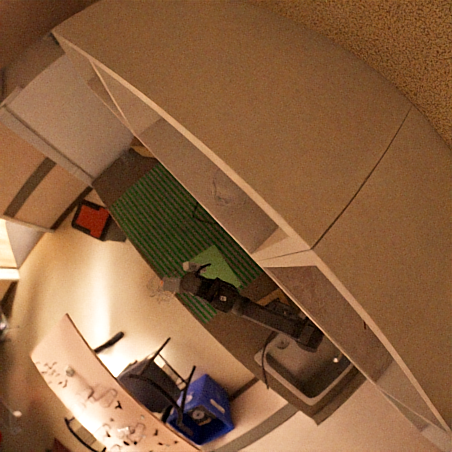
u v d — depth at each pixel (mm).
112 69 190
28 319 1669
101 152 946
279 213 148
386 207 150
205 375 1580
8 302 1697
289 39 202
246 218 415
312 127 166
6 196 1090
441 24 71
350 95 178
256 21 215
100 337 1675
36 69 401
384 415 449
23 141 957
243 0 236
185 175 436
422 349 119
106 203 996
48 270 1809
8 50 432
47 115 544
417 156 163
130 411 910
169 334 1701
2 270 1528
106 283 1794
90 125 762
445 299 128
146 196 1001
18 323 1645
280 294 887
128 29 218
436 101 147
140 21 225
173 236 957
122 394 940
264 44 197
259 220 414
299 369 964
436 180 157
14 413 1194
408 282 135
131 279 1806
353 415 578
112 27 227
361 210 149
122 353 1647
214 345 1681
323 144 162
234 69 183
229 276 908
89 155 893
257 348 847
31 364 1529
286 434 746
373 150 162
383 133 168
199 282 518
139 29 215
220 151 159
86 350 999
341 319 368
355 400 655
